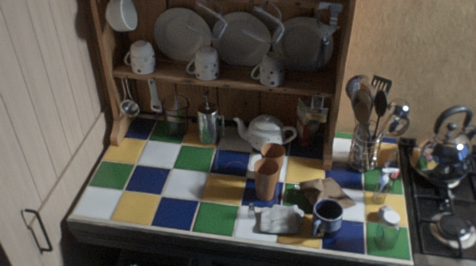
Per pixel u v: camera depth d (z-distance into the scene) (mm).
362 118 1641
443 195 1663
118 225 1565
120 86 1842
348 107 1845
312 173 1744
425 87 1734
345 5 1439
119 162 1798
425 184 1705
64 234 1658
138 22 1759
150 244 1598
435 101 1762
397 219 1411
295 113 1891
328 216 1573
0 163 1258
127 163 1794
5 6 1210
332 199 1524
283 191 1679
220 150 1844
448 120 1801
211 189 1687
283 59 1639
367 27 1628
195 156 1819
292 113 1894
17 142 1325
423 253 1466
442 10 1547
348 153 1824
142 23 1758
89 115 1755
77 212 1609
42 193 1485
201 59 1657
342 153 1825
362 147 1666
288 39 1685
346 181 1711
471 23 1557
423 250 1470
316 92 1649
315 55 1701
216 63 1678
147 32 1778
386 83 1752
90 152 1771
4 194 1271
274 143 1675
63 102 1555
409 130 1862
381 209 1556
